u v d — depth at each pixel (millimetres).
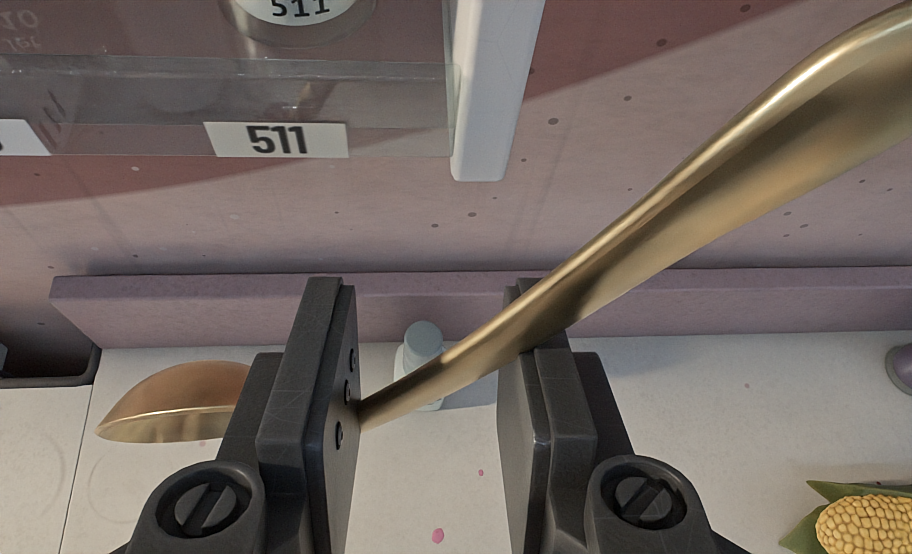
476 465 394
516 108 127
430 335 342
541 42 240
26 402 386
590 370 101
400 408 110
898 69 52
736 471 407
